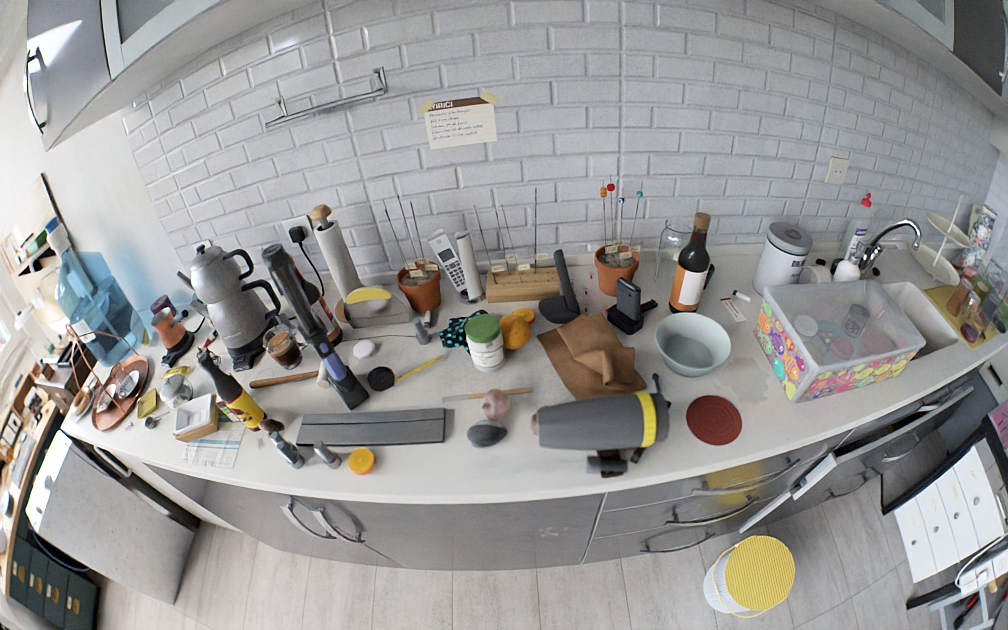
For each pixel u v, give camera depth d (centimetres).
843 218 91.3
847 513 105.3
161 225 79.2
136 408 66.3
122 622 56.6
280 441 56.6
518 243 94.9
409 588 109.3
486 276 97.9
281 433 63.5
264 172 75.2
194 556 104.0
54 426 75.3
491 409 63.8
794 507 96.3
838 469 67.9
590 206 88.9
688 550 112.8
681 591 101.0
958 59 28.0
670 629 90.6
